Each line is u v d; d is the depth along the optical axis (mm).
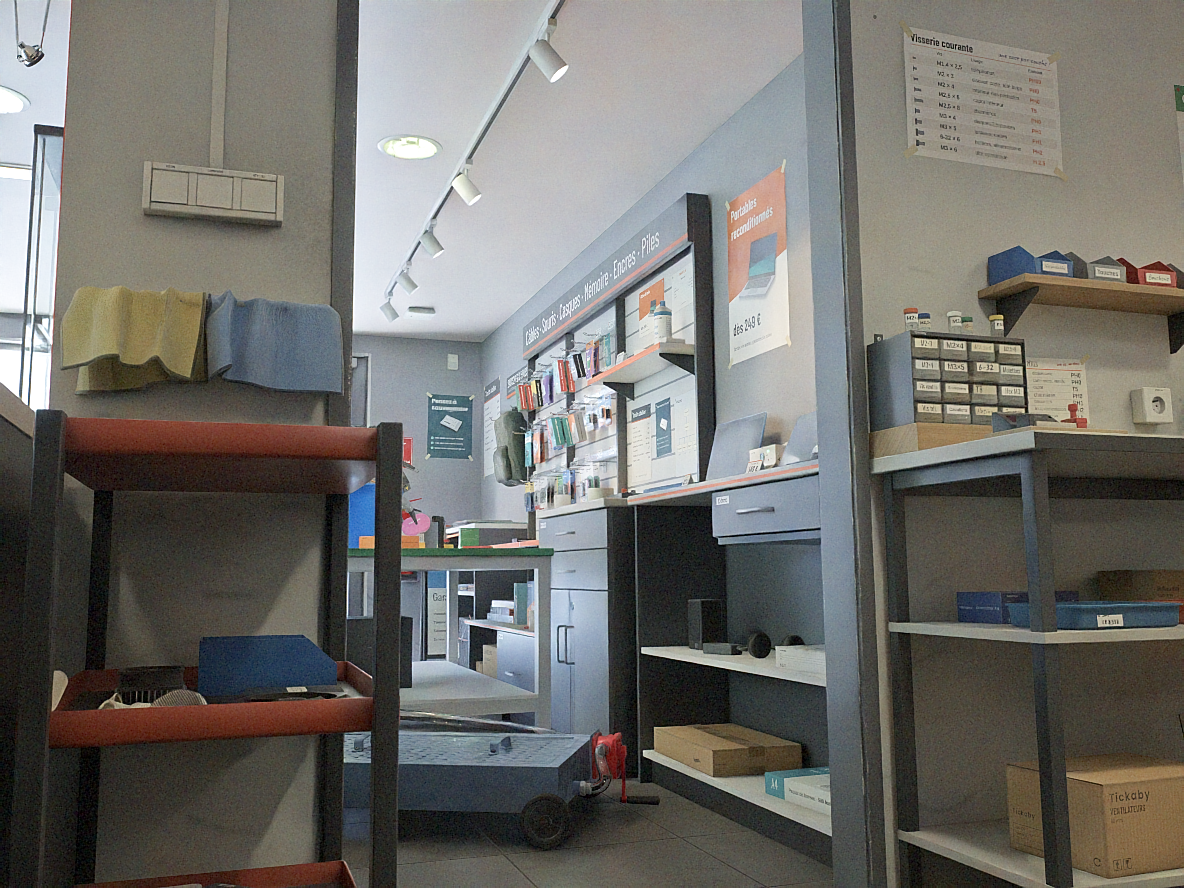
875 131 2307
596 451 4775
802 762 3021
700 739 3080
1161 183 2560
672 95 3487
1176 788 1815
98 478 1491
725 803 2863
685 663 3435
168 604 1735
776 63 3274
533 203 4491
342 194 1900
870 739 2108
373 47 3152
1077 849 1797
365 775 2689
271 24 1908
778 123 3330
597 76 3349
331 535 1809
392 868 1215
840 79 2281
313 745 1780
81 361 1676
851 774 2141
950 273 2325
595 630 3574
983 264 2357
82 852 1630
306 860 1755
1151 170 2555
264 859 1734
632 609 3494
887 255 2277
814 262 2343
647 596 3421
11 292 5817
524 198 4431
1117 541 2383
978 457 1888
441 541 4353
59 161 2312
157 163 1782
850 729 2150
